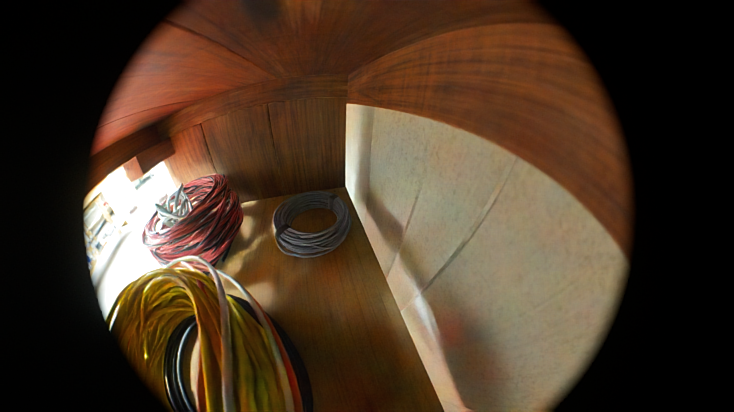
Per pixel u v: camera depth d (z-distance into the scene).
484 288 0.118
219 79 0.135
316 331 0.204
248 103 0.277
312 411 0.096
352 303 0.248
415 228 0.241
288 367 0.090
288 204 0.378
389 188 0.312
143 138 0.124
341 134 0.422
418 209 0.226
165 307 0.079
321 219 0.412
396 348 0.187
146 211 0.915
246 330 0.096
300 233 0.308
